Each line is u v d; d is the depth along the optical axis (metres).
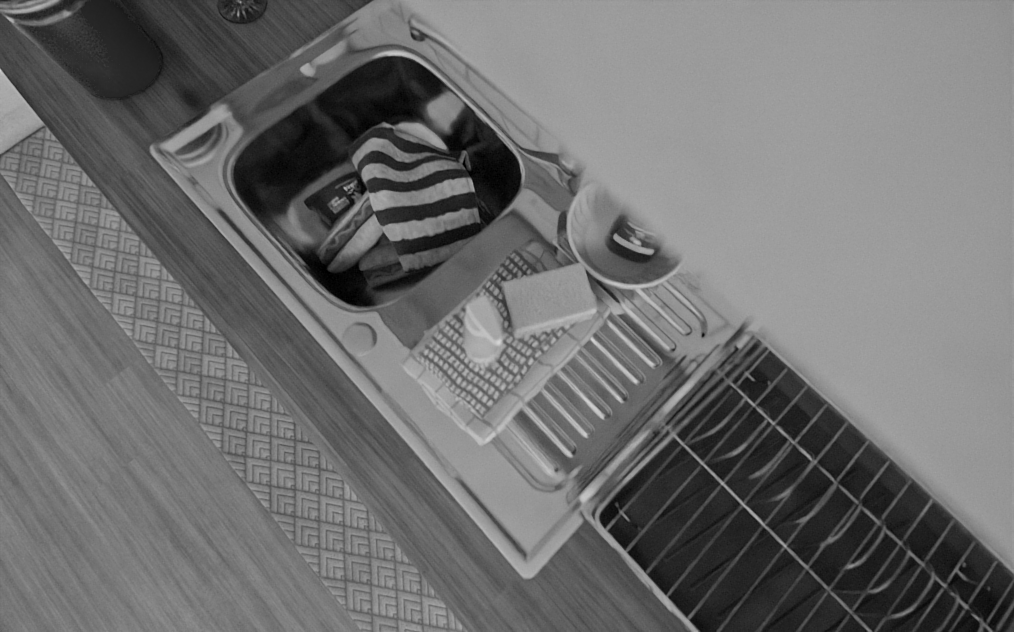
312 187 0.860
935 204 0.080
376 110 0.856
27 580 1.338
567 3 0.110
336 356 0.625
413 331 0.652
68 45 0.623
